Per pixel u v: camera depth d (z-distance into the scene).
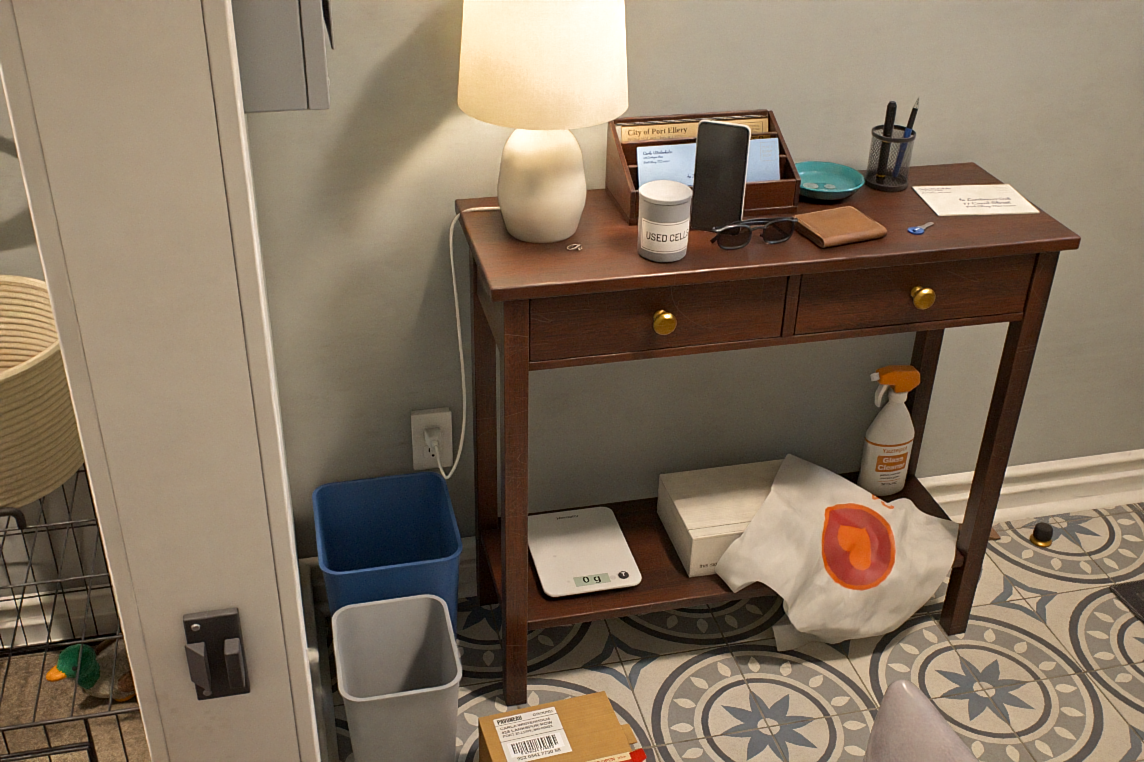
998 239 1.811
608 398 2.192
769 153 1.870
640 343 1.764
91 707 1.990
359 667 1.947
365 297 1.981
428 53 1.805
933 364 2.239
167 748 1.167
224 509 1.042
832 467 2.398
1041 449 2.504
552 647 2.193
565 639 2.211
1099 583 2.371
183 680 1.126
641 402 2.213
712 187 1.778
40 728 1.944
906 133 1.951
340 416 2.083
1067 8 2.008
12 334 1.800
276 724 1.180
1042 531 2.454
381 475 2.164
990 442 2.029
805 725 2.043
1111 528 2.523
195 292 0.937
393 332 2.025
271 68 1.010
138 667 1.109
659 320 1.717
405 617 1.923
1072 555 2.444
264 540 1.068
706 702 2.084
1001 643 2.222
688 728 2.033
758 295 1.769
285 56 1.008
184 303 0.940
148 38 0.836
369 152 1.860
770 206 1.867
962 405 2.394
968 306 1.868
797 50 1.937
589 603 2.028
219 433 1.004
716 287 1.746
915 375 2.188
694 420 2.261
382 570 1.911
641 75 1.898
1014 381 1.959
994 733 2.035
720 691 2.107
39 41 0.821
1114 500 2.587
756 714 2.063
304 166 1.848
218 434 1.004
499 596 2.041
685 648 2.197
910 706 1.107
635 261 1.723
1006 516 2.535
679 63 1.902
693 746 2.000
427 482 2.139
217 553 1.063
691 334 1.777
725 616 2.272
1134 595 2.332
